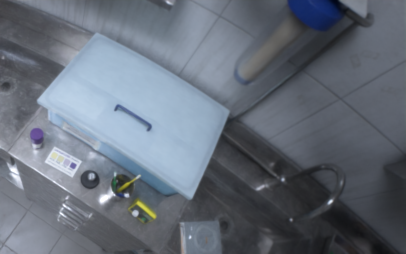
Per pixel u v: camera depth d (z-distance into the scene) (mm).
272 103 669
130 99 805
